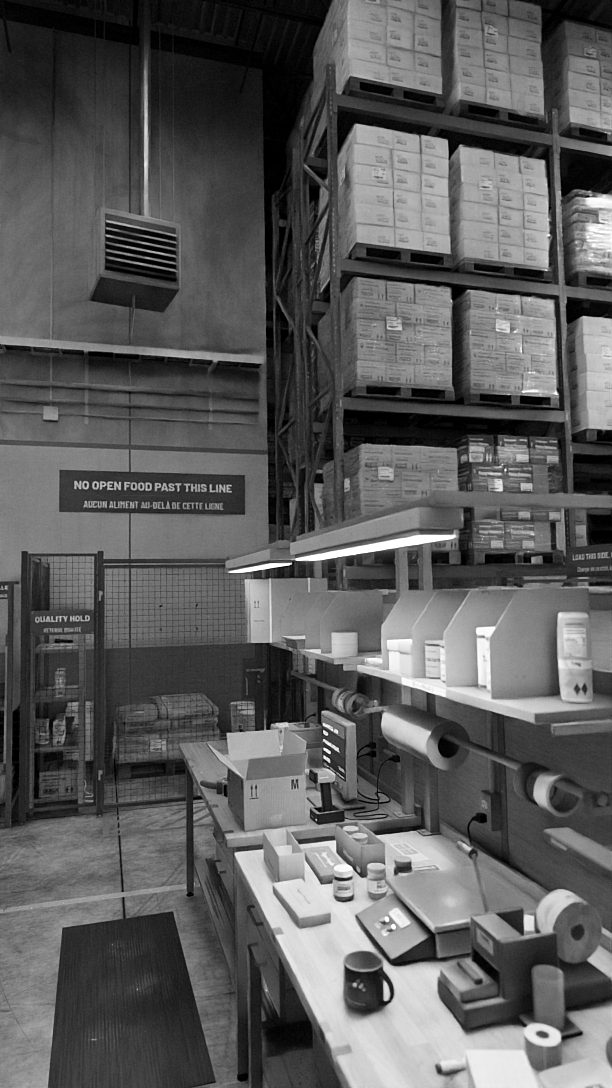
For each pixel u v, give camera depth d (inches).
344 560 259.07
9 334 325.05
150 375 341.87
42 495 324.17
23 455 323.08
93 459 331.64
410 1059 55.01
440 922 69.20
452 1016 60.45
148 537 336.22
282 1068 95.35
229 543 346.95
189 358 337.21
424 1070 53.72
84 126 341.40
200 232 353.91
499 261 284.10
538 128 294.24
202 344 350.16
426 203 277.11
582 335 297.94
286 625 151.06
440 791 110.12
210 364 345.78
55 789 235.97
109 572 330.08
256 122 366.46
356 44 272.39
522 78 293.06
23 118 333.62
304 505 312.52
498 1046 56.39
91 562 328.13
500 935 60.75
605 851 53.55
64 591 323.91
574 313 335.77
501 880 88.40
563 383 291.39
